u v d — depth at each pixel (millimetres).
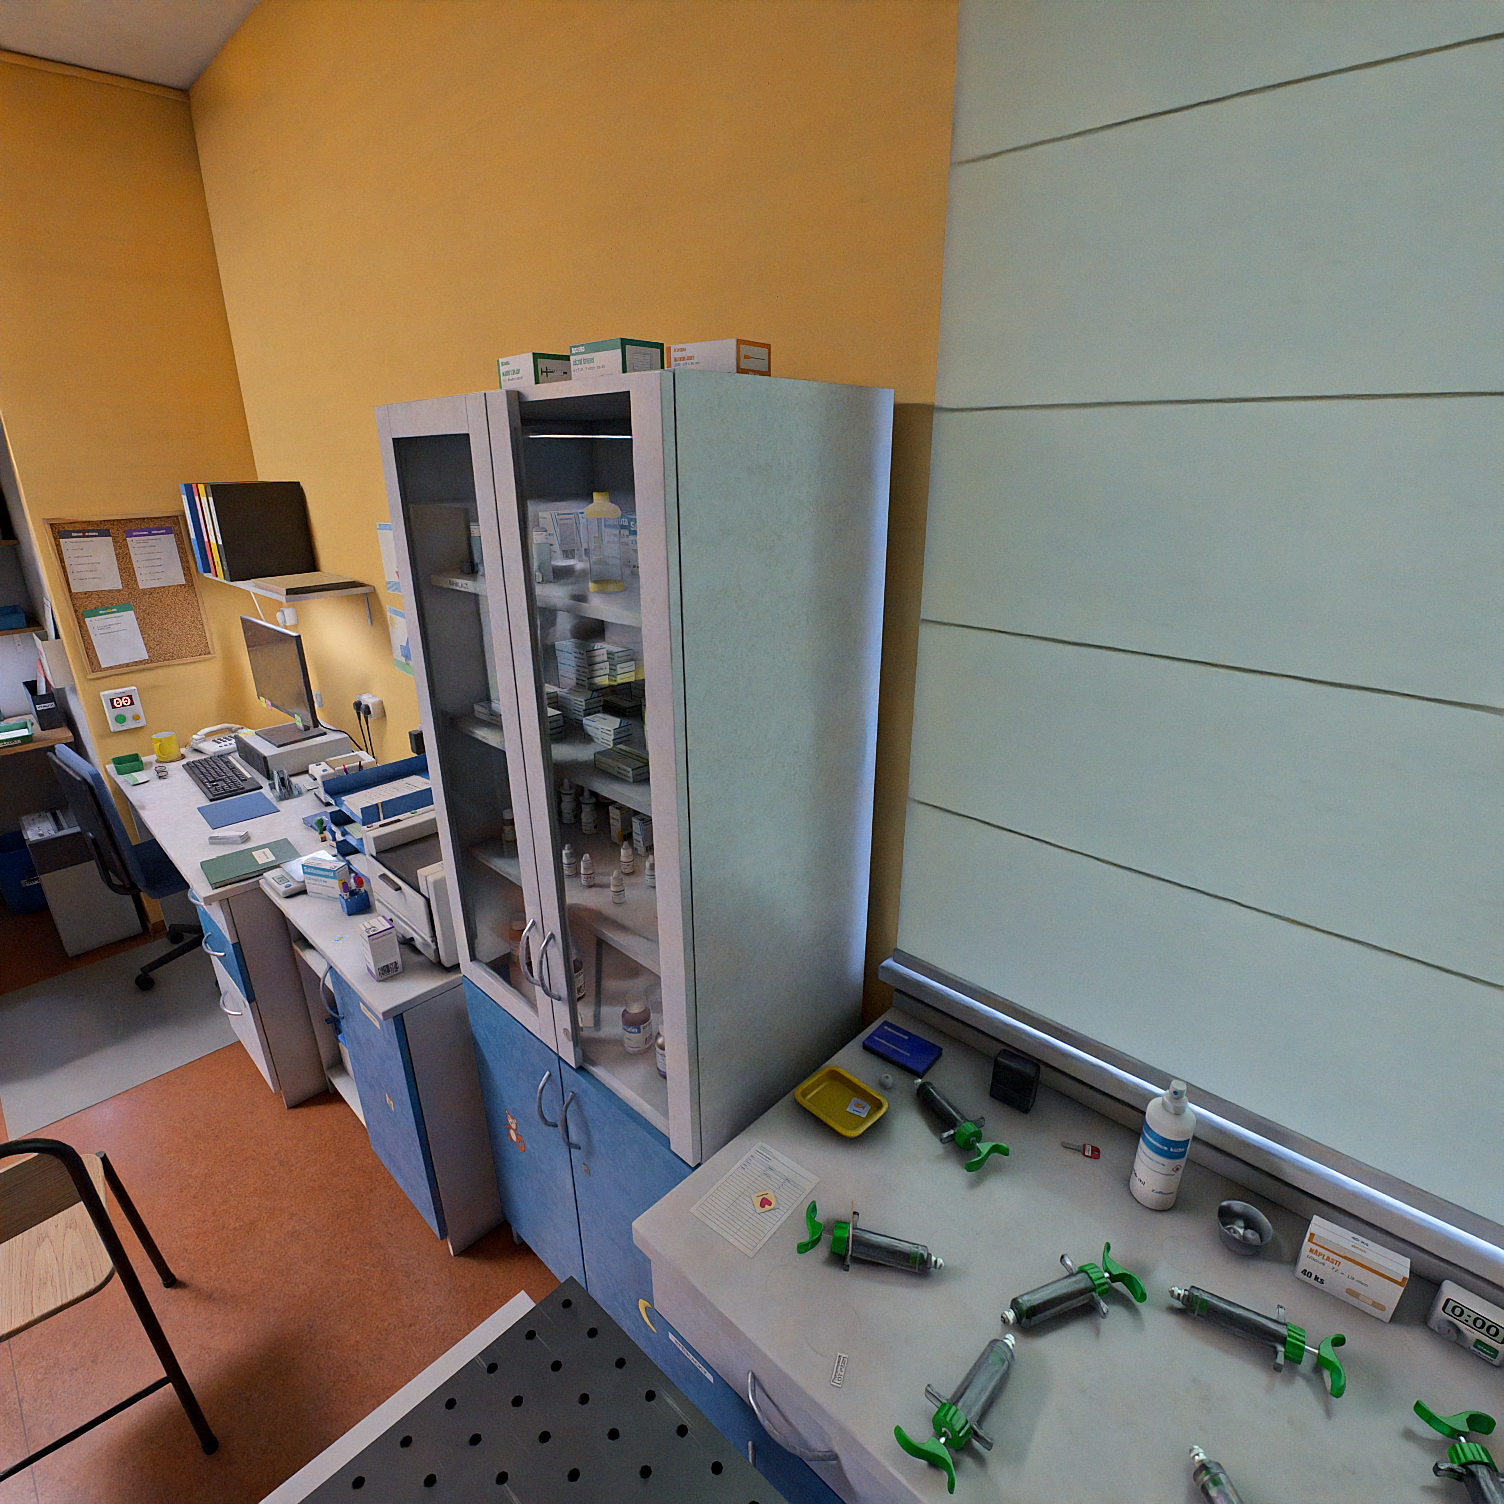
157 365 2728
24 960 2964
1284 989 935
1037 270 922
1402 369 723
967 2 895
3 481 2921
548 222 1510
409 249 1875
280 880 2019
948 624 1124
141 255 2621
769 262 1191
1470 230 666
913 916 1306
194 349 2794
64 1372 1589
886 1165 1080
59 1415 1512
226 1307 1732
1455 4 634
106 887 2998
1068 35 836
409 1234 1911
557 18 1357
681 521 854
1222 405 830
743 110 1152
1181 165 799
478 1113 1812
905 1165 1080
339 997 1866
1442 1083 843
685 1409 827
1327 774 850
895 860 1325
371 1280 1799
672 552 857
